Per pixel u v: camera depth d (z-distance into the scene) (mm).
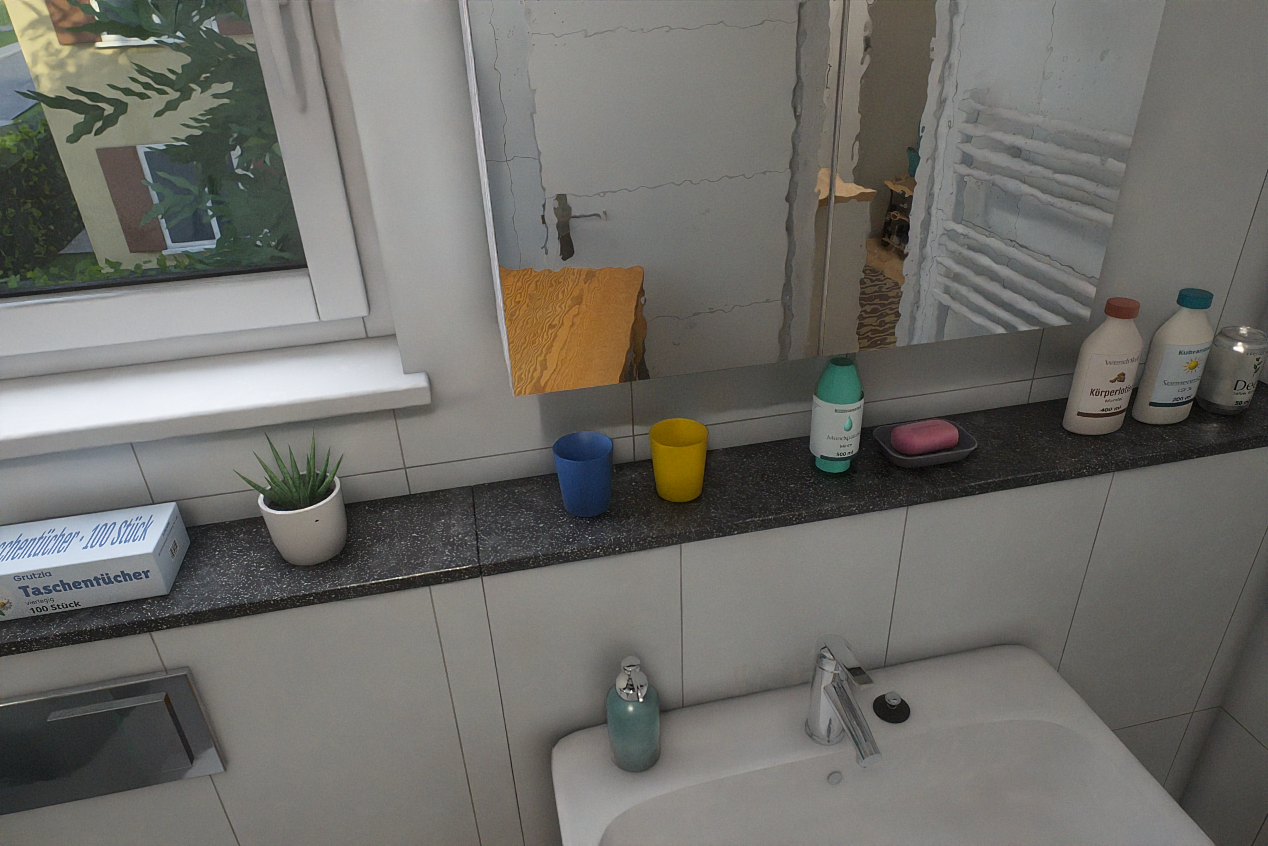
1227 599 1288
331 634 957
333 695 999
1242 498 1186
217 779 1021
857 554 1076
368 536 1002
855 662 975
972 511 1084
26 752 928
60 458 961
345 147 993
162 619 891
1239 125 1090
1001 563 1142
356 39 829
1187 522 1185
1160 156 1087
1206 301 1081
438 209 922
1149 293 1187
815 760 1062
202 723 962
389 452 1047
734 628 1090
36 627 881
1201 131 1082
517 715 1079
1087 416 1129
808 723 1084
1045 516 1118
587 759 1065
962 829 1106
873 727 1092
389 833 1130
